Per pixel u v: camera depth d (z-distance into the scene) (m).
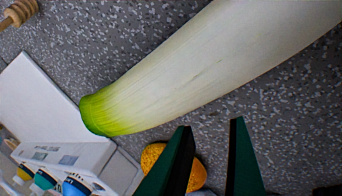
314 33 0.085
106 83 0.260
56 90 0.320
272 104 0.163
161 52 0.151
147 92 0.160
